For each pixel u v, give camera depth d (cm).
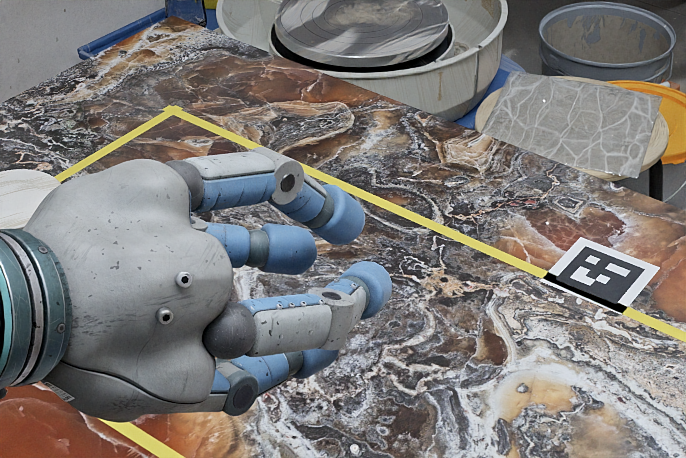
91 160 130.5
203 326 47.0
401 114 137.5
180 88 142.8
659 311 109.3
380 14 207.9
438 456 95.5
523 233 119.0
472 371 103.3
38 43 222.0
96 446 96.8
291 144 132.6
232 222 121.1
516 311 109.6
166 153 131.5
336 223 56.5
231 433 97.8
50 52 225.0
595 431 97.5
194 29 155.0
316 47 198.6
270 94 141.4
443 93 193.5
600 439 96.8
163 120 137.0
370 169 128.5
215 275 46.2
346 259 116.0
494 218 121.1
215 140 133.5
